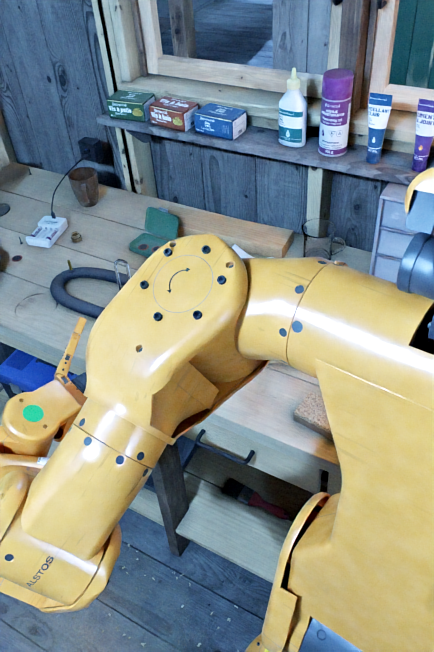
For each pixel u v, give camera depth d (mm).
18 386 2088
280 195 1693
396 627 605
